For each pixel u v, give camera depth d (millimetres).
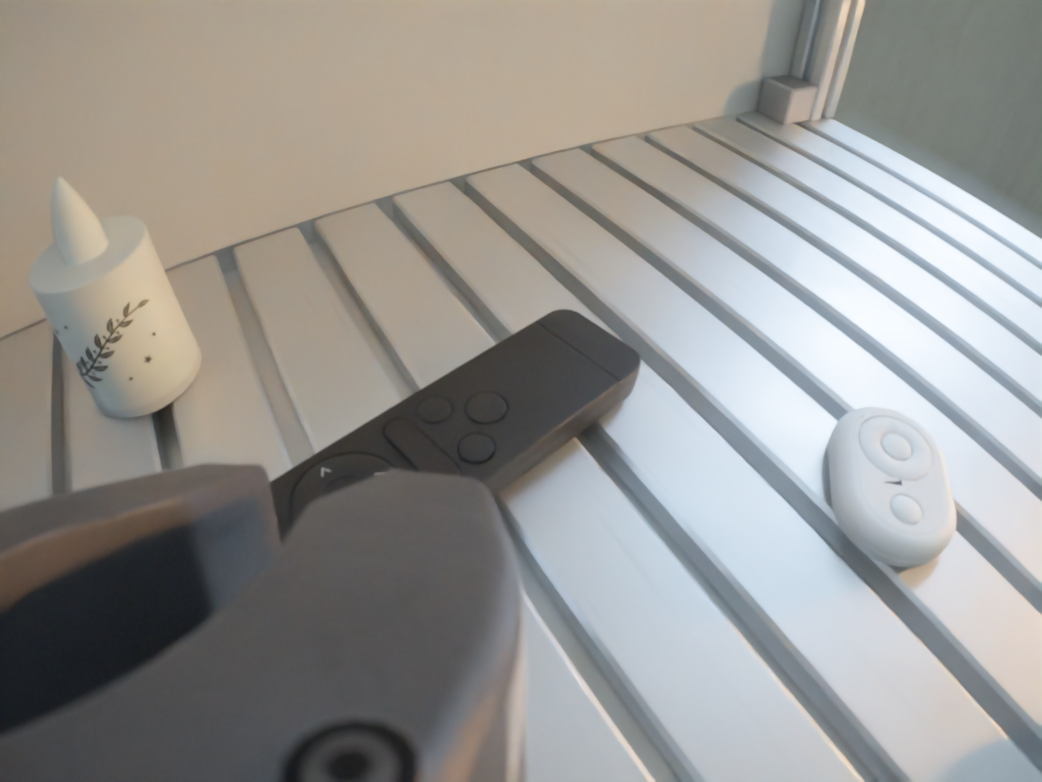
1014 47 745
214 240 270
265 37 224
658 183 321
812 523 188
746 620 165
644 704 141
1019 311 255
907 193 332
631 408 208
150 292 184
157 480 86
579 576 165
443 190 312
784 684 154
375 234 282
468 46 275
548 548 171
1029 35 748
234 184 259
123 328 179
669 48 335
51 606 58
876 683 142
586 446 212
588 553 170
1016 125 934
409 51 262
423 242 288
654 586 163
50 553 59
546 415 183
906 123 708
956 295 261
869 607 157
